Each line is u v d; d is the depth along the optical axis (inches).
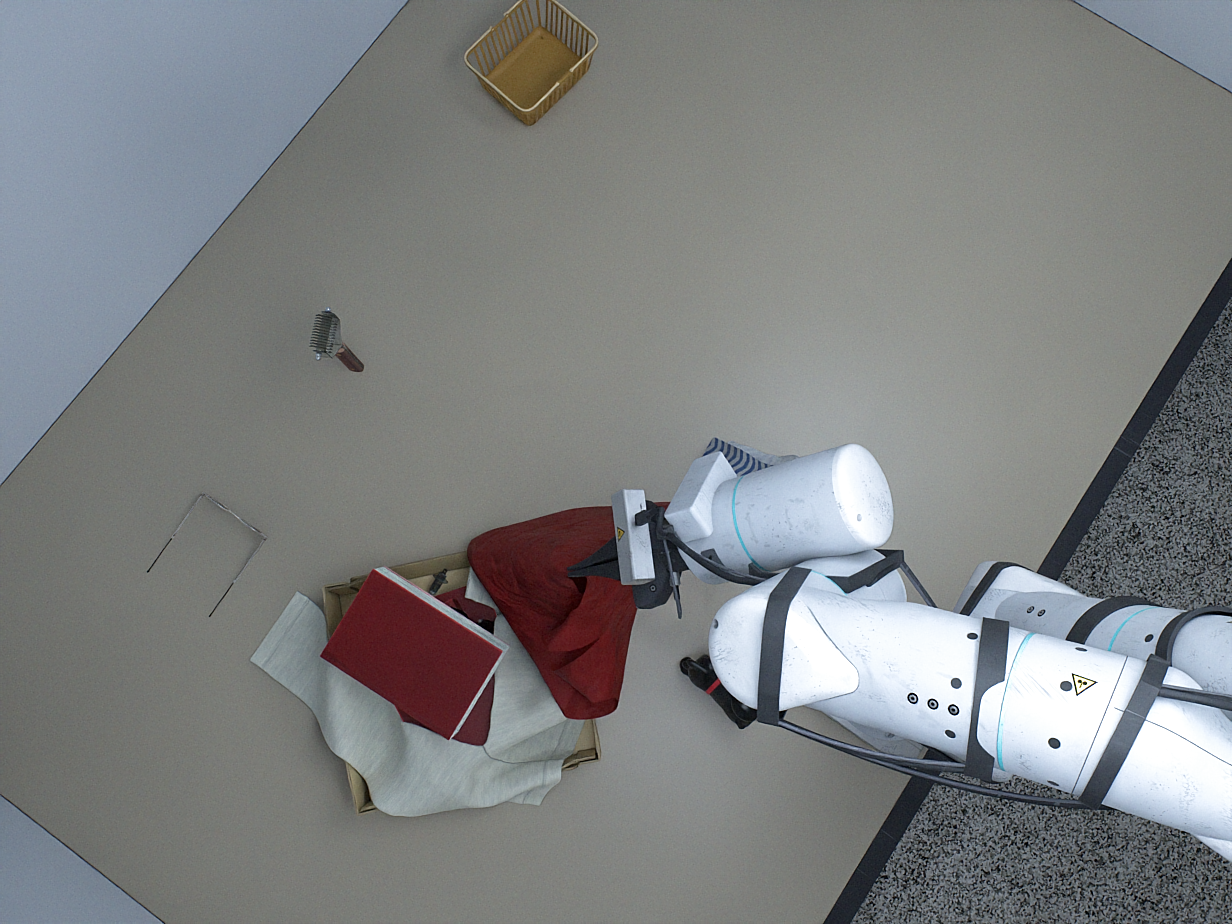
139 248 55.20
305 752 54.31
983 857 82.81
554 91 59.12
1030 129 61.99
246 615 55.74
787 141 61.73
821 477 34.73
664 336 59.17
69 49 43.56
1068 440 58.08
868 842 53.60
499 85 62.20
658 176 61.20
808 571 33.82
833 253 60.28
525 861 53.28
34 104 43.69
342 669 49.91
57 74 43.79
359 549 56.52
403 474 57.39
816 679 30.34
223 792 53.88
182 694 54.88
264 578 56.16
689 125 61.90
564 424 58.05
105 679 55.01
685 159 61.44
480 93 62.22
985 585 40.01
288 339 58.96
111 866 53.11
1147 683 25.77
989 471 57.68
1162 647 30.51
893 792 54.12
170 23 47.59
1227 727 26.04
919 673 28.92
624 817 53.75
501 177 61.11
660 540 38.45
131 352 58.72
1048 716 26.88
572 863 53.28
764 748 54.52
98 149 48.36
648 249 60.25
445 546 56.59
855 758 54.45
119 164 50.13
